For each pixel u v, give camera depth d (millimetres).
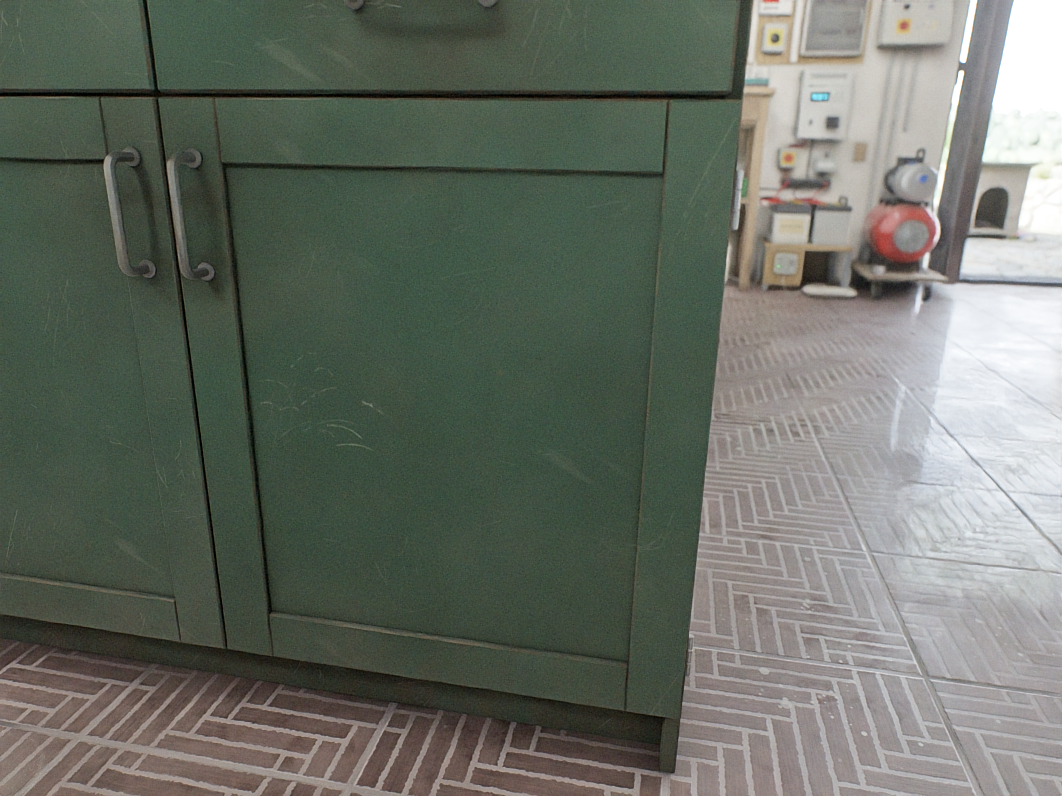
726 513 1483
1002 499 1566
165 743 889
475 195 690
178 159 698
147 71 709
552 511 773
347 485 813
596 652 815
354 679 962
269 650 898
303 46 673
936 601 1202
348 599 860
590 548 777
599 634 807
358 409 782
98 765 856
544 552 790
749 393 2229
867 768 872
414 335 744
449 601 833
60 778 838
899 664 1051
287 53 678
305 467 817
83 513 900
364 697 969
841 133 3909
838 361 2594
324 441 802
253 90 695
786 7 3825
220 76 696
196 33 689
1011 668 1047
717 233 651
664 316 682
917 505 1532
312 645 883
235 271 762
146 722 921
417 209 704
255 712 940
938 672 1036
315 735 905
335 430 795
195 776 844
